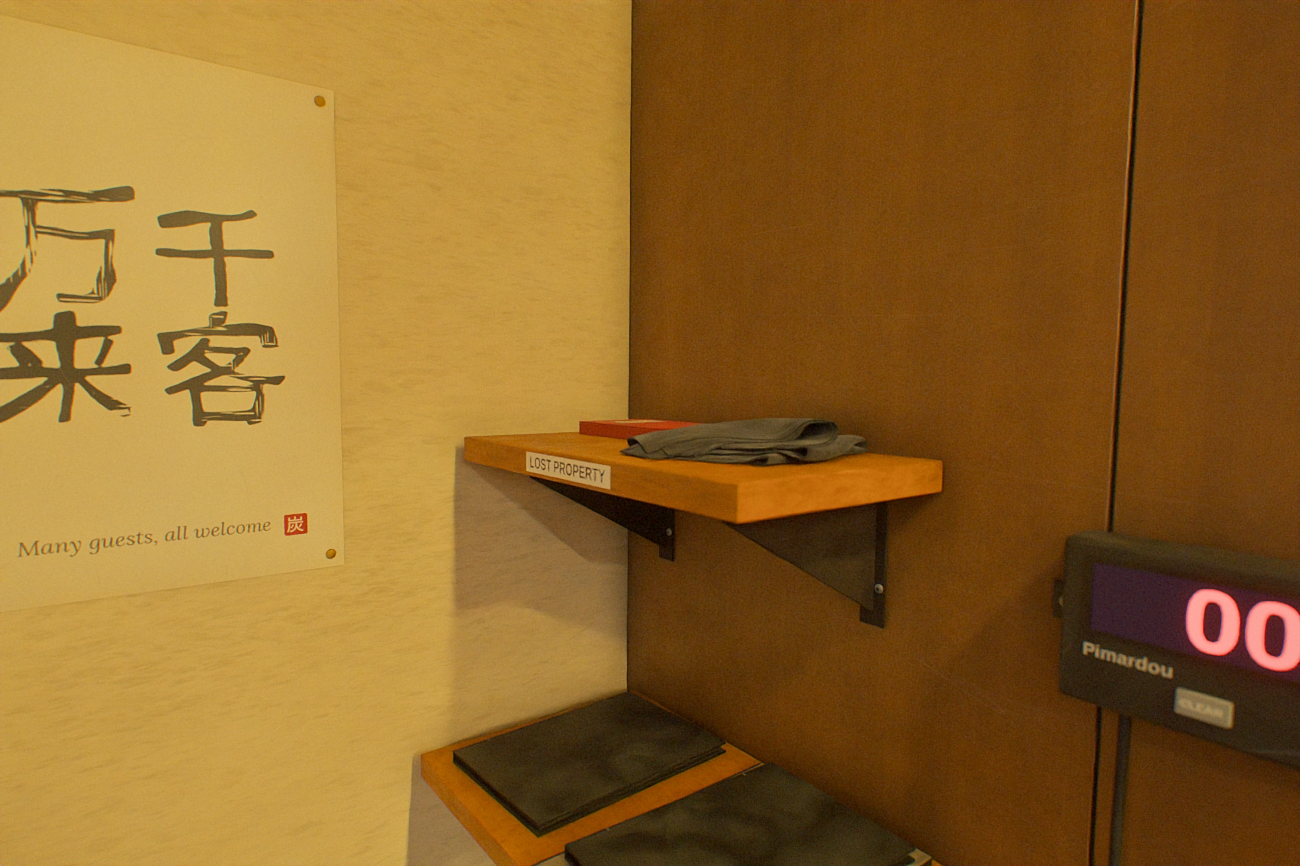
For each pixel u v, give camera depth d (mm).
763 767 699
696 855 570
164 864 644
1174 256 453
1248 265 424
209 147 627
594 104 851
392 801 763
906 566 609
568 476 599
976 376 555
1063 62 498
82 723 602
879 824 640
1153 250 461
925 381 589
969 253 556
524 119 800
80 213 578
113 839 620
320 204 682
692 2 788
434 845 794
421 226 741
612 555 910
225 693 663
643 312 877
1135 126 470
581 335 862
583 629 891
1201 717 416
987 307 547
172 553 631
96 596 601
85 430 589
